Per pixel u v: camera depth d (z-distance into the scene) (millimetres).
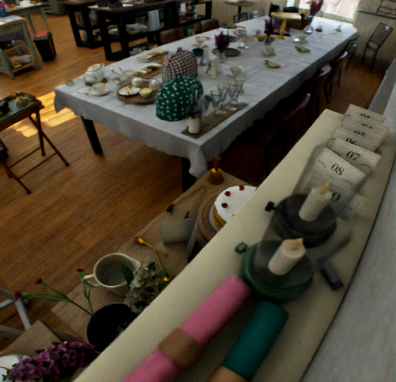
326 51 2560
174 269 791
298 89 2471
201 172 1494
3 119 1621
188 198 983
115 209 1995
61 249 1750
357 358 184
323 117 592
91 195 2090
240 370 225
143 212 1978
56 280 1593
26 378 332
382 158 494
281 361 259
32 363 356
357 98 3313
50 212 1968
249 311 299
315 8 2782
